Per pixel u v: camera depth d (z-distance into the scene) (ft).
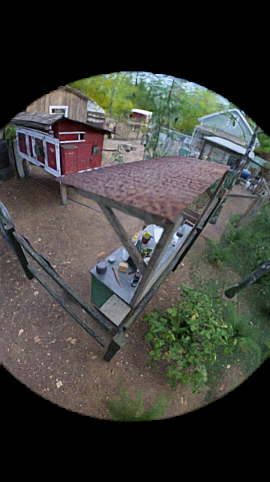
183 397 5.141
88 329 5.396
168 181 3.315
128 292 4.964
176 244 7.245
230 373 5.993
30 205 11.492
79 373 5.185
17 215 10.398
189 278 9.619
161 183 3.163
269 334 7.699
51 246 9.122
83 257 9.076
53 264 8.298
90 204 13.228
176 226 2.193
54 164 10.160
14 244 5.592
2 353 4.851
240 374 5.957
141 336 6.655
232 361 6.416
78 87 36.314
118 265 5.651
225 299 9.017
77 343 5.921
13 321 5.852
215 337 5.760
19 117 8.562
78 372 5.201
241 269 11.339
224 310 8.430
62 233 10.096
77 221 11.265
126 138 39.797
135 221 12.806
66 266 8.390
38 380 4.636
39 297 6.871
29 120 7.778
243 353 6.754
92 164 12.061
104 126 31.618
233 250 12.911
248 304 9.066
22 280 7.231
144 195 2.479
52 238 9.602
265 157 39.712
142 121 41.890
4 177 13.220
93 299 6.611
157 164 4.958
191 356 5.092
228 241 13.757
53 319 6.355
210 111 102.522
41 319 6.227
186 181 3.373
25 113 8.640
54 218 10.985
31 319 6.117
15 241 5.565
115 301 4.046
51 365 5.140
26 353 5.178
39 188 13.500
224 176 6.443
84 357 5.611
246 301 9.210
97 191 2.580
